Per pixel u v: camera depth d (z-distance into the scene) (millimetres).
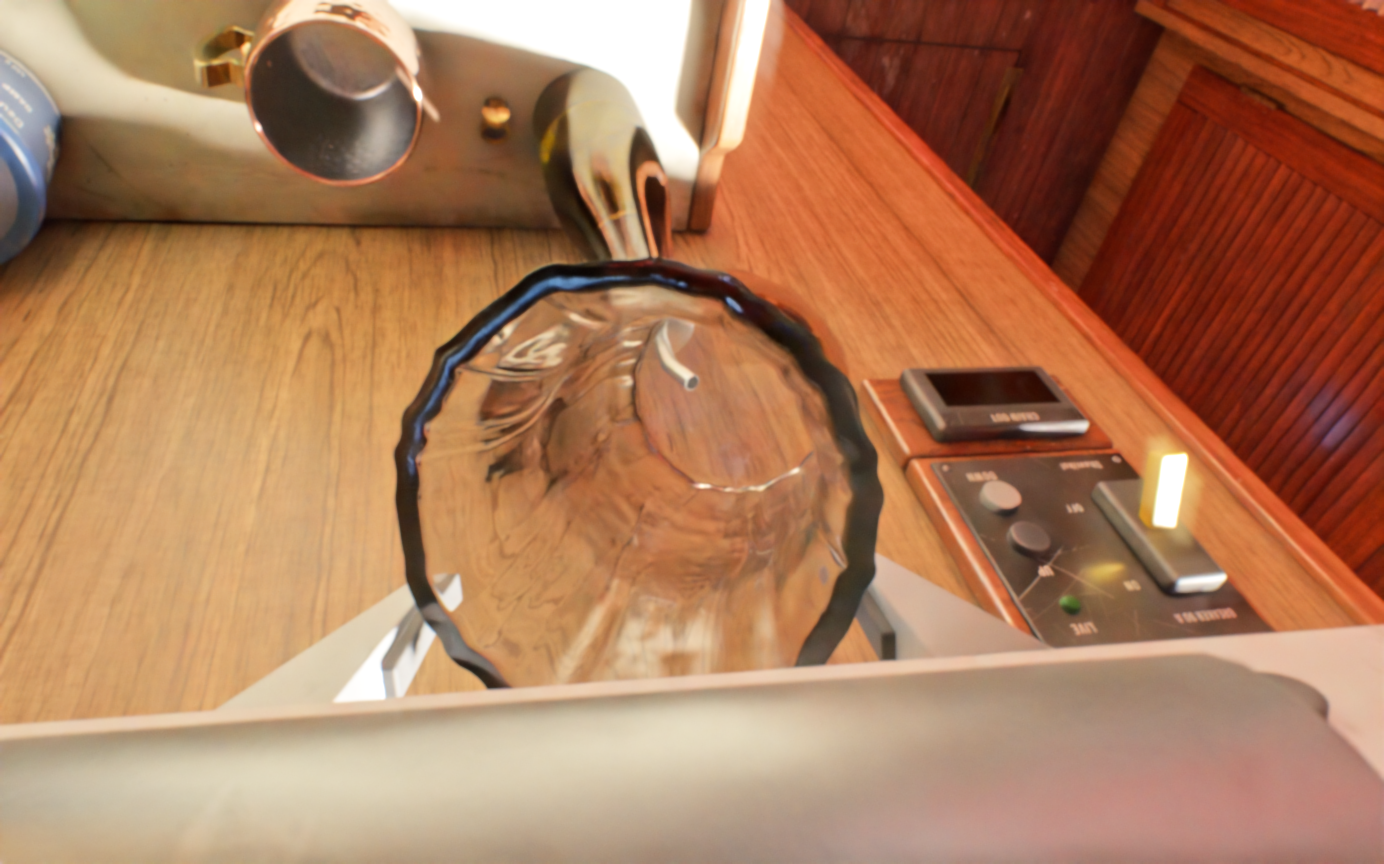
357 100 531
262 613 353
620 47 547
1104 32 1543
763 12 517
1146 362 1610
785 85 925
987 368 514
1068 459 472
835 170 772
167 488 396
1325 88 1204
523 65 542
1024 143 1661
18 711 309
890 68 1504
